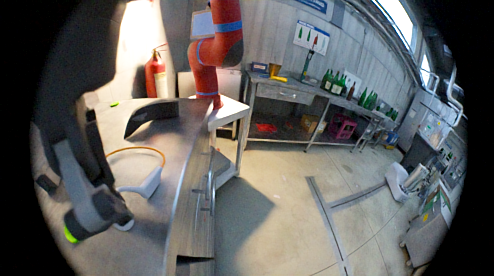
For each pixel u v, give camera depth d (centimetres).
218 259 59.1
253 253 66.0
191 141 21.7
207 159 48.5
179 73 107.9
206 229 40.2
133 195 11.0
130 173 13.2
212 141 120.5
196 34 49.0
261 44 144.0
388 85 180.2
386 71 158.0
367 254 51.4
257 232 80.1
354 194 113.9
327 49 146.8
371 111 139.8
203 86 61.1
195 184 28.9
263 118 192.1
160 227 9.3
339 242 69.4
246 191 110.1
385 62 144.8
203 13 41.2
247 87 182.4
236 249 67.3
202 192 25.5
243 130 86.1
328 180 131.3
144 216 9.6
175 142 20.7
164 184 13.8
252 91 111.1
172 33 82.5
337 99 119.4
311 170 142.7
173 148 19.4
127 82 49.1
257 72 145.3
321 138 172.0
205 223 39.4
